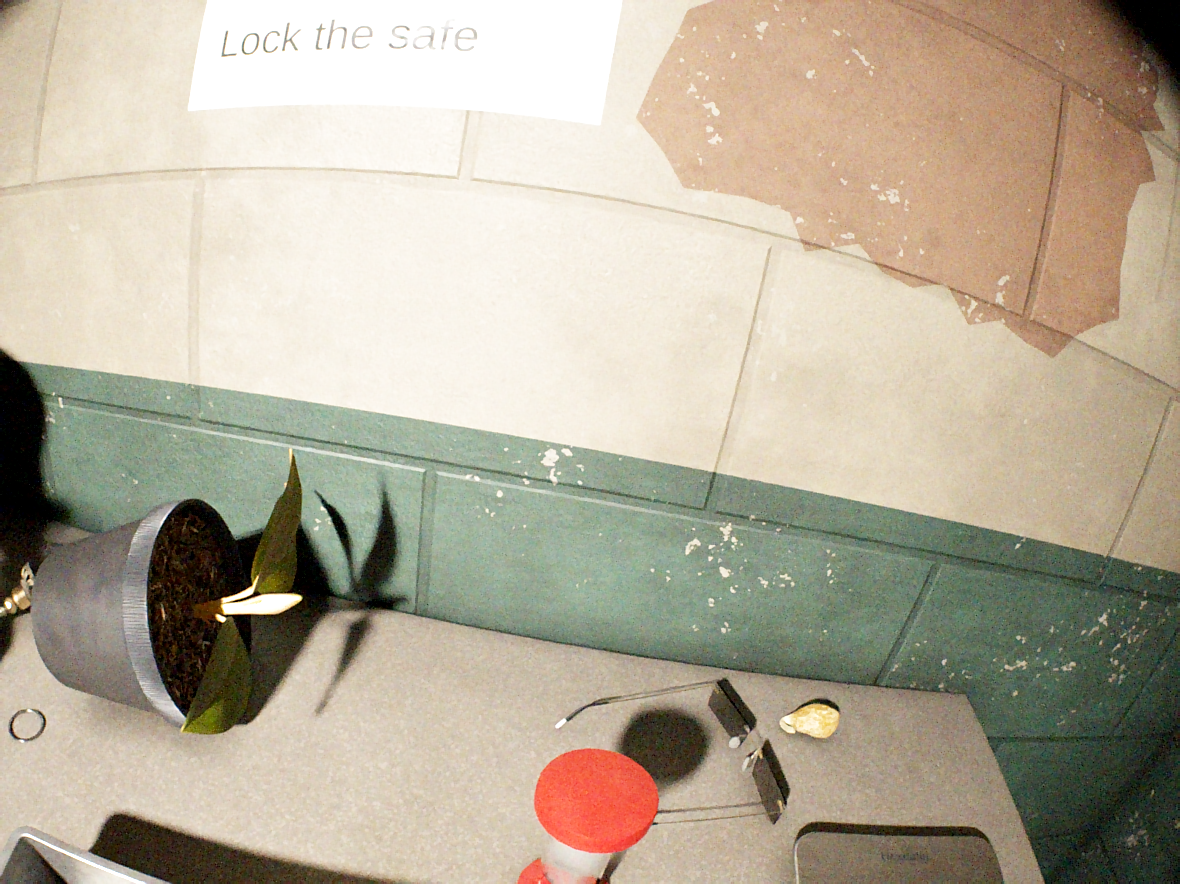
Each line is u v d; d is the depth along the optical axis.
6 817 0.278
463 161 0.398
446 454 0.493
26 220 0.425
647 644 0.554
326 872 0.329
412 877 0.339
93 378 0.490
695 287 0.423
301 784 0.382
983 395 0.430
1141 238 0.348
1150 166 0.318
